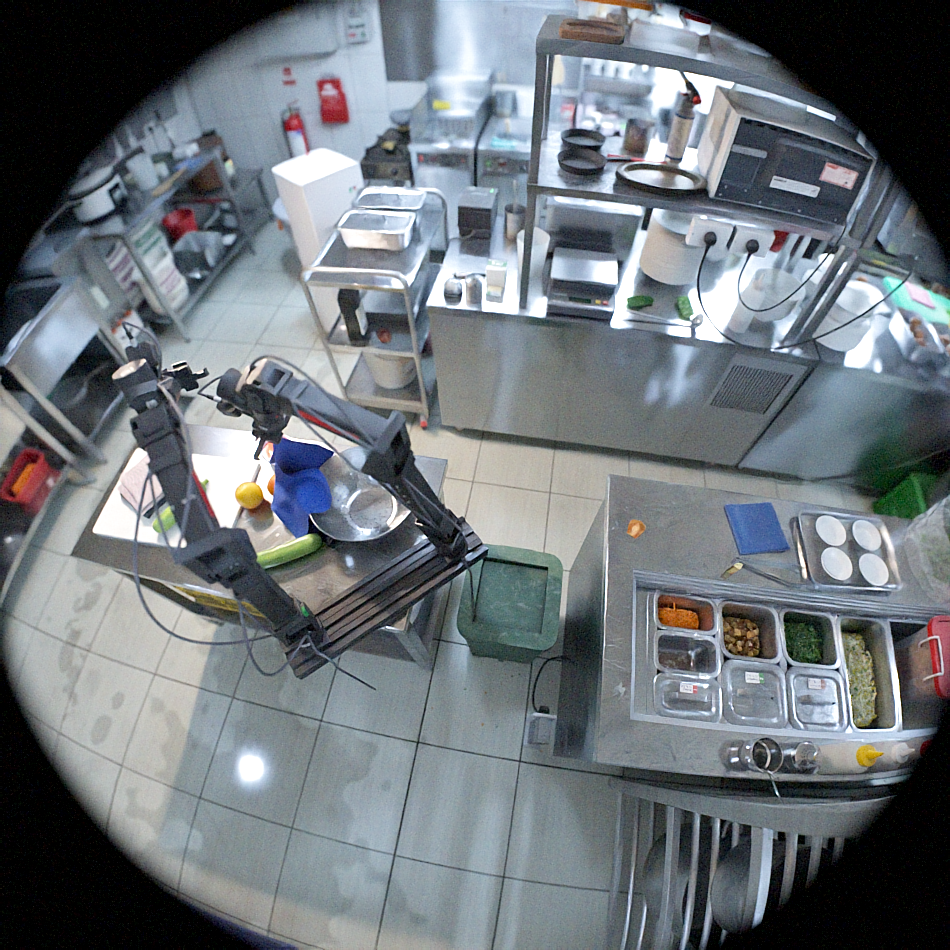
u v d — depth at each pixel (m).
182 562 0.638
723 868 0.905
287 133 3.063
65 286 1.873
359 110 3.013
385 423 0.780
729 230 1.254
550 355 1.818
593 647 1.193
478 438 2.430
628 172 1.306
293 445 1.049
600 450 2.390
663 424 2.048
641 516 1.232
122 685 1.744
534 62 2.602
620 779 1.456
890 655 1.081
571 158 1.386
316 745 1.662
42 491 1.994
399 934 1.331
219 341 2.851
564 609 1.948
